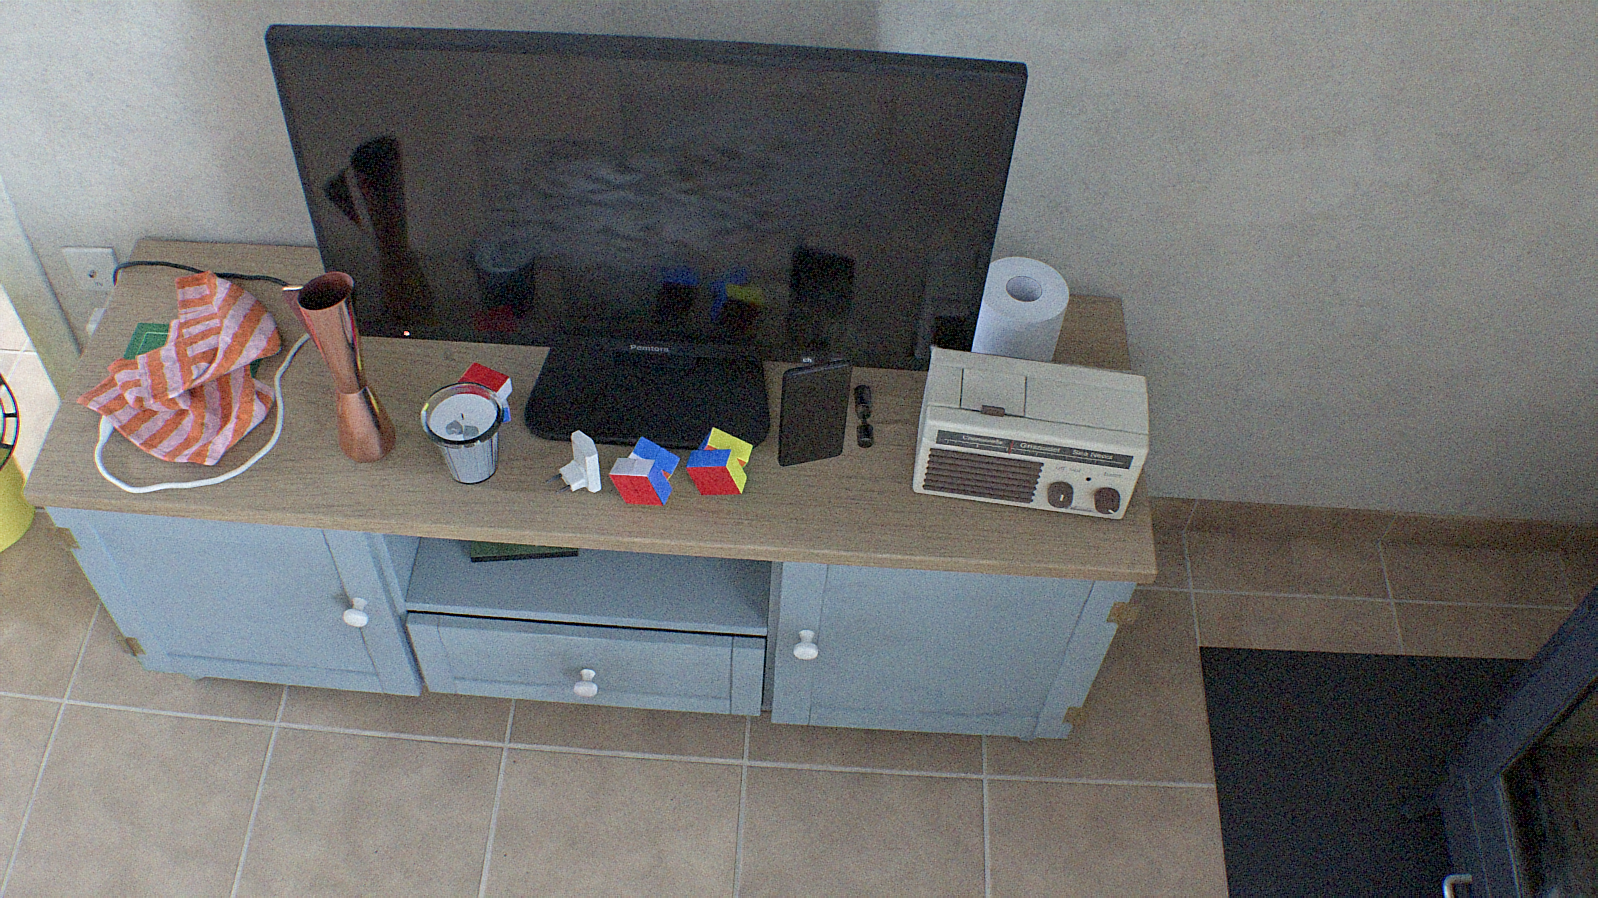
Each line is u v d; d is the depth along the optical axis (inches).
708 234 58.61
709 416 65.20
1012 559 61.62
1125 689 81.01
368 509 61.69
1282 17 58.56
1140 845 75.01
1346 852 74.84
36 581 81.82
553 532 61.44
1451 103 61.34
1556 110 61.04
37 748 75.01
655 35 61.30
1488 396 77.02
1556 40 58.01
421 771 75.87
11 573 82.05
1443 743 79.21
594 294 61.72
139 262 69.83
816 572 63.25
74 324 77.95
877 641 68.19
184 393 64.01
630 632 69.22
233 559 65.50
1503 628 84.49
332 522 61.56
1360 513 85.75
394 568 66.54
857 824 75.24
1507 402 77.32
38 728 75.79
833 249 58.95
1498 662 82.78
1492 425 78.99
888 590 64.58
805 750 77.85
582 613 68.84
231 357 64.61
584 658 70.92
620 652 69.77
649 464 60.84
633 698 73.51
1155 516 86.93
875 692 72.21
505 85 52.89
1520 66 59.33
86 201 70.23
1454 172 64.52
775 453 64.65
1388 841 75.28
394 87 53.11
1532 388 76.25
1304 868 74.21
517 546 70.41
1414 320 72.62
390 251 60.13
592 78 52.50
